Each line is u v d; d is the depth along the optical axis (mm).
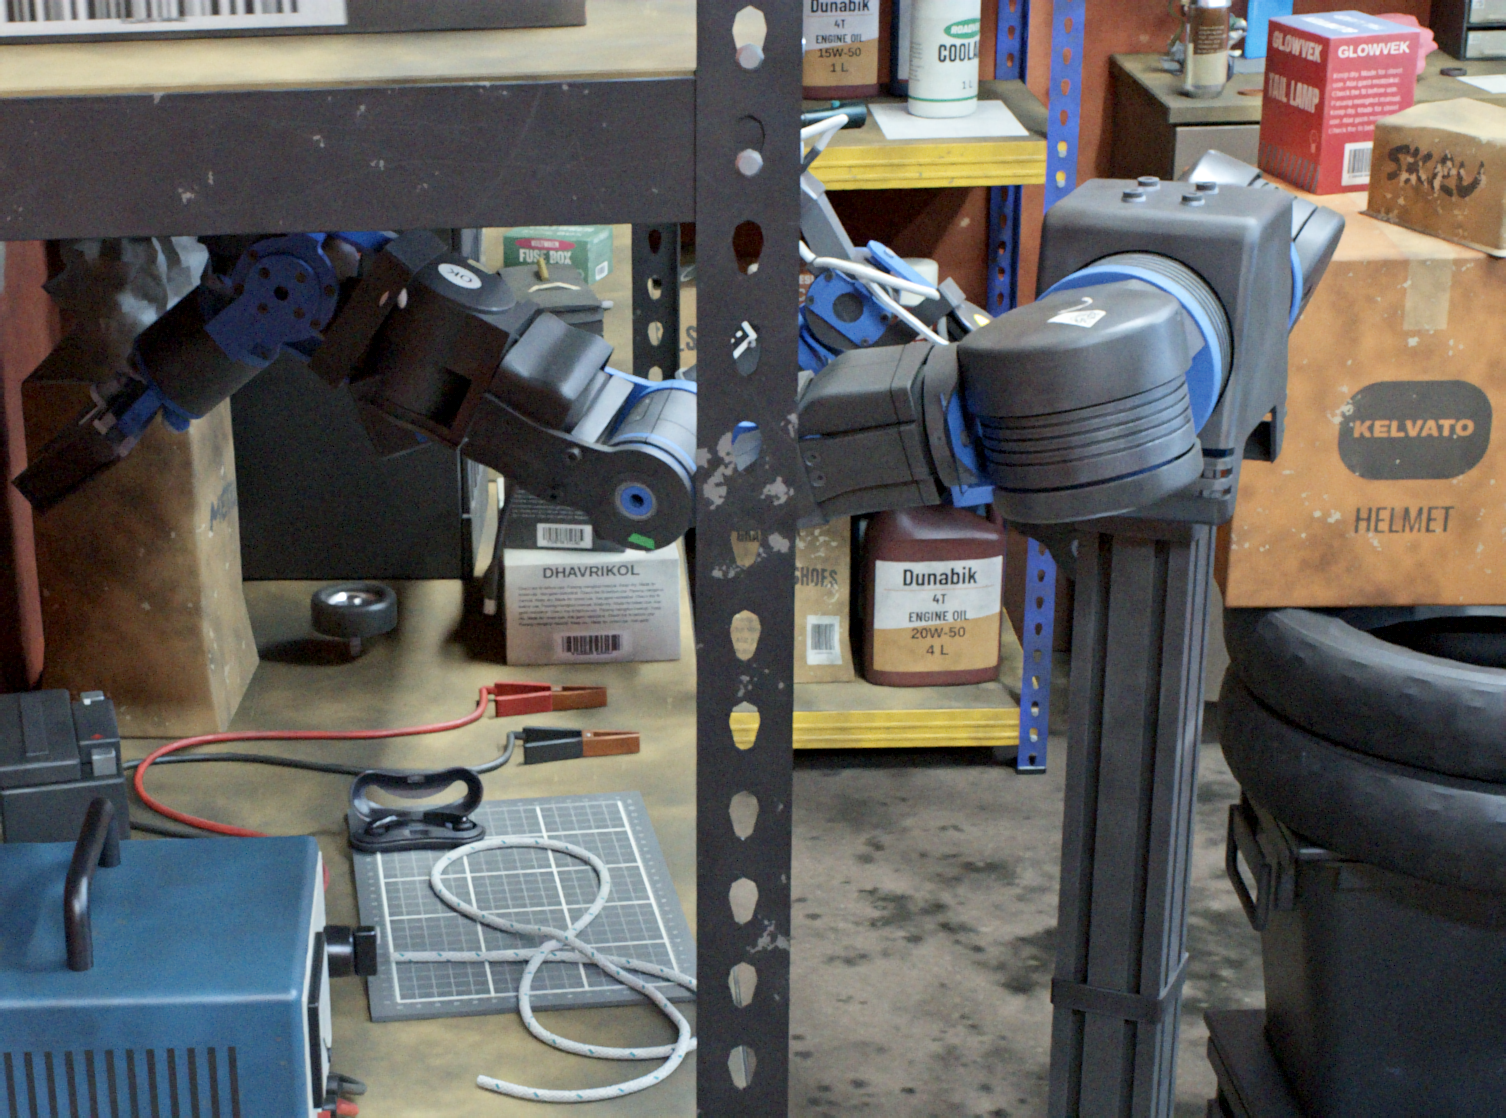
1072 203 1435
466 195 1025
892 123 3658
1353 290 2156
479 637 1990
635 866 1618
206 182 1028
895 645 3866
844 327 1769
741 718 3836
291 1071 1231
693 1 1161
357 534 2099
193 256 1776
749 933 1131
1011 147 3525
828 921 3451
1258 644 2273
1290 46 2341
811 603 3875
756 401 1047
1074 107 3501
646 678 1903
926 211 4027
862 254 1784
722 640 1084
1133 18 3911
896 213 4031
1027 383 1297
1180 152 3565
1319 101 2304
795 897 3517
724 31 996
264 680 1927
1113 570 1494
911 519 3811
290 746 1815
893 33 3813
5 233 1039
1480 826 2137
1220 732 2376
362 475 2081
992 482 1357
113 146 1025
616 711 1850
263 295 1439
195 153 1024
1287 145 2366
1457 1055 2357
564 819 1683
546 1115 1366
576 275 2810
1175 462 1310
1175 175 3577
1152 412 1302
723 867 1121
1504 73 3662
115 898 1311
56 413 1764
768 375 1043
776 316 1035
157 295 1748
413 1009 1466
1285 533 2239
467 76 1011
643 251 2253
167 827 1690
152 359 1479
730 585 1075
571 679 1907
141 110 1019
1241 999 3225
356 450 2074
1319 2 3891
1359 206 2289
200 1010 1220
